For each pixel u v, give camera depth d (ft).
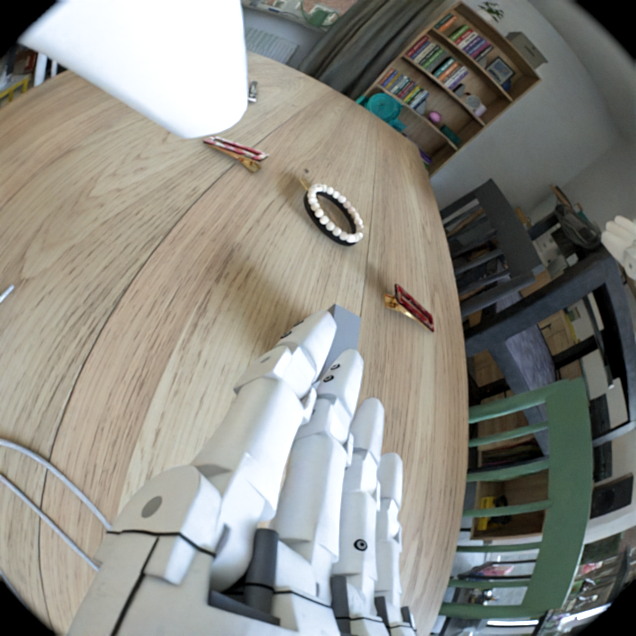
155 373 0.446
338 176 1.117
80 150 0.498
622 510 1.201
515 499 3.626
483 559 3.456
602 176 3.698
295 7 3.412
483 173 6.249
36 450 0.240
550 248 4.678
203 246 0.617
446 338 0.994
